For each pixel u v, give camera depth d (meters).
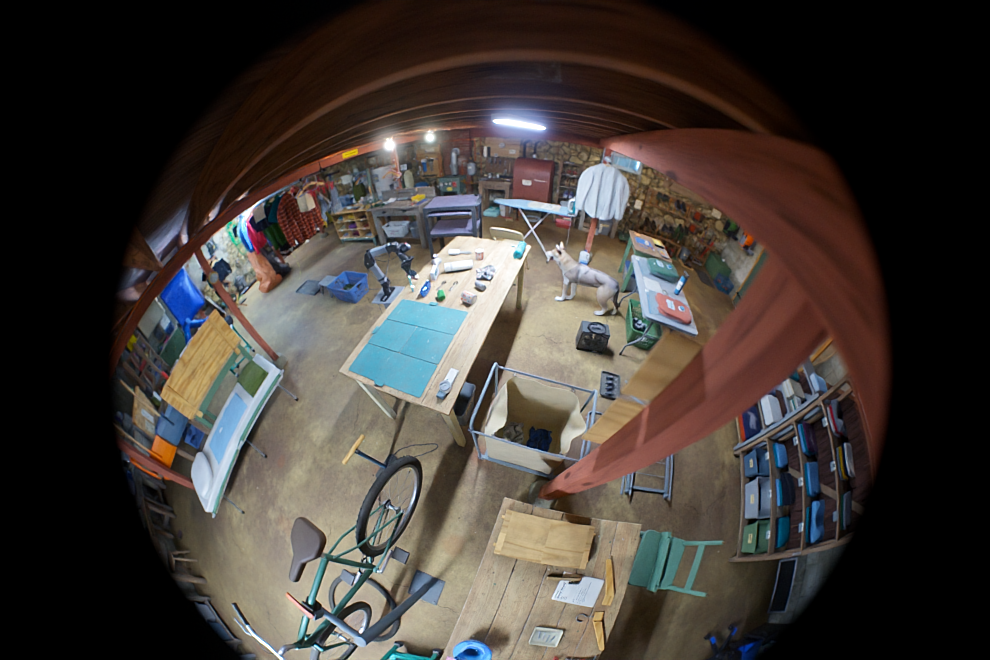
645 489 1.617
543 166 3.498
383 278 1.761
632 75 0.206
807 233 0.061
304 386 2.180
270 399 2.043
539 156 3.799
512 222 4.551
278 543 1.143
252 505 1.281
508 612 0.641
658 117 0.274
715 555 1.121
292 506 1.407
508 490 1.697
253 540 1.055
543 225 4.502
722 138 0.140
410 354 1.426
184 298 1.480
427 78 0.312
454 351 1.447
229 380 2.147
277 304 3.149
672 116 0.254
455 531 1.494
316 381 2.226
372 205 3.513
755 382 0.184
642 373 0.376
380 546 0.973
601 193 2.429
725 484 1.529
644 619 0.918
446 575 1.276
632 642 0.788
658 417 0.375
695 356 0.298
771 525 0.784
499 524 0.895
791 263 0.091
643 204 3.794
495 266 2.008
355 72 0.112
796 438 0.881
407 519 1.286
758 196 0.115
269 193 1.343
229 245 2.930
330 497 1.537
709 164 0.199
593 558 0.780
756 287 0.165
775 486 0.979
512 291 3.084
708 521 1.351
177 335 1.851
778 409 1.337
